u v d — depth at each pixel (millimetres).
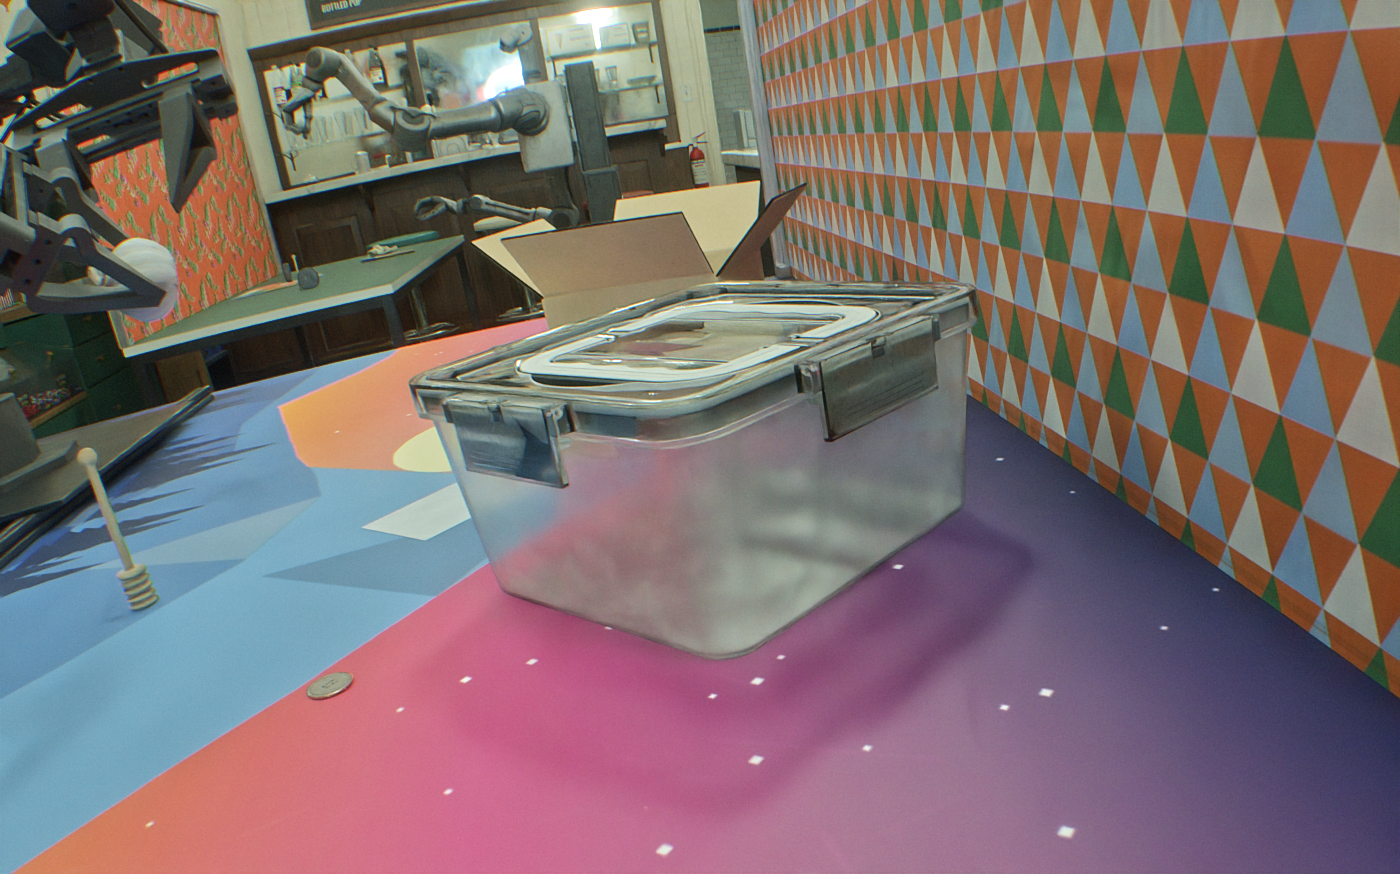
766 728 405
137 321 2462
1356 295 350
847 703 416
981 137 651
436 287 4910
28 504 784
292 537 678
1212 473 477
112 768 417
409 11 6005
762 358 455
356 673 480
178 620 566
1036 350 650
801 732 400
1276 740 364
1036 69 548
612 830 354
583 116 3120
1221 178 410
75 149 535
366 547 640
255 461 892
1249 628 438
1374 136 319
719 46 10393
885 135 857
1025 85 567
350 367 1273
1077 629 452
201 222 2988
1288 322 392
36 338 2584
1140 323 510
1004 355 707
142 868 349
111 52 530
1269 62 359
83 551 718
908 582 511
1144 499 553
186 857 354
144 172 2583
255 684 480
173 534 723
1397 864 300
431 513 684
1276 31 350
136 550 701
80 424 2626
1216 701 391
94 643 549
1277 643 424
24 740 447
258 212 3558
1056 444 655
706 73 6793
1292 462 413
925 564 528
